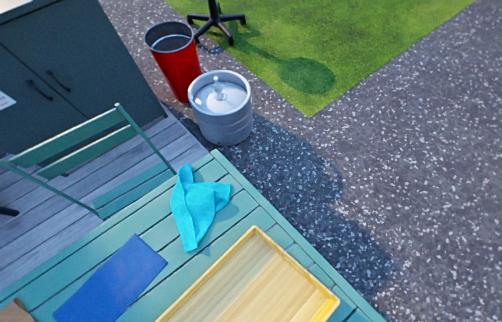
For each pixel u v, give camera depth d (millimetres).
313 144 1647
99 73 1179
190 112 1761
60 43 987
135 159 1604
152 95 1486
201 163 768
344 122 1717
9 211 1400
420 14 2174
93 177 1554
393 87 1842
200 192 693
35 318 601
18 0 831
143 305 611
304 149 1632
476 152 1615
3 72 940
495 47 2006
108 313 602
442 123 1709
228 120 1345
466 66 1924
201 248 665
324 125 1708
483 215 1445
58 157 1399
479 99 1791
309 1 2258
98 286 627
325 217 1446
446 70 1908
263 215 701
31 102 1084
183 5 2246
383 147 1634
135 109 1486
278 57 1972
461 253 1359
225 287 620
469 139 1655
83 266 649
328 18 2160
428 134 1673
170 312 569
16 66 952
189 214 683
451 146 1634
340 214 1453
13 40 889
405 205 1472
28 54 948
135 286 626
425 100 1791
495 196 1492
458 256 1353
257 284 622
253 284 622
